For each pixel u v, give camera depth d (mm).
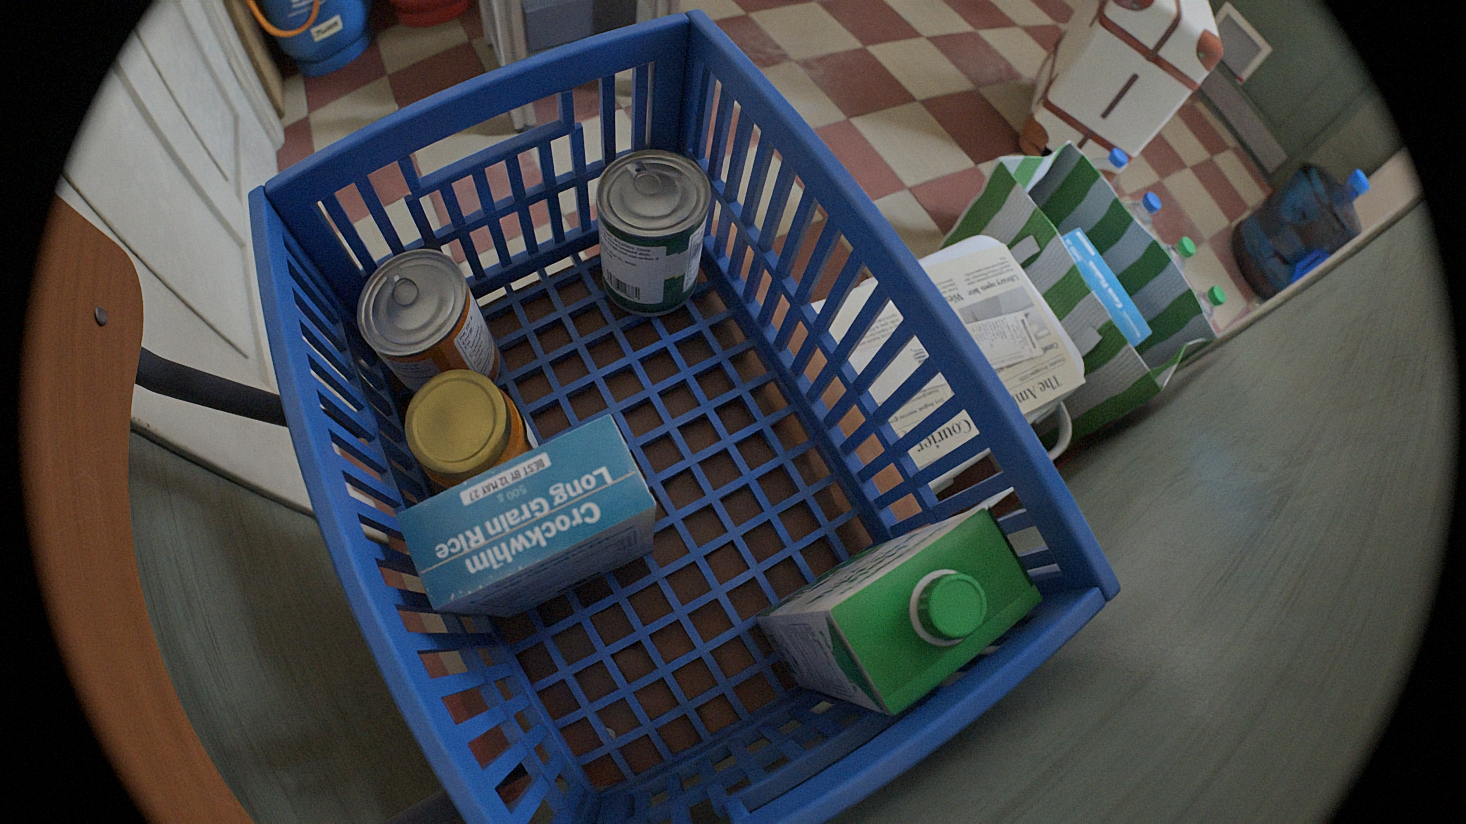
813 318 408
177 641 265
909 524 416
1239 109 1474
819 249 355
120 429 207
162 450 339
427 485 415
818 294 1058
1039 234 804
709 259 505
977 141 1253
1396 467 157
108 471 192
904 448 376
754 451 486
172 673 243
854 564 385
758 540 465
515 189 399
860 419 520
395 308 356
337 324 364
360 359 387
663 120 411
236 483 455
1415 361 199
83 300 178
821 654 308
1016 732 236
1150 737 161
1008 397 276
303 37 955
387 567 270
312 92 1082
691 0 1292
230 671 311
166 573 287
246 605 380
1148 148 1388
